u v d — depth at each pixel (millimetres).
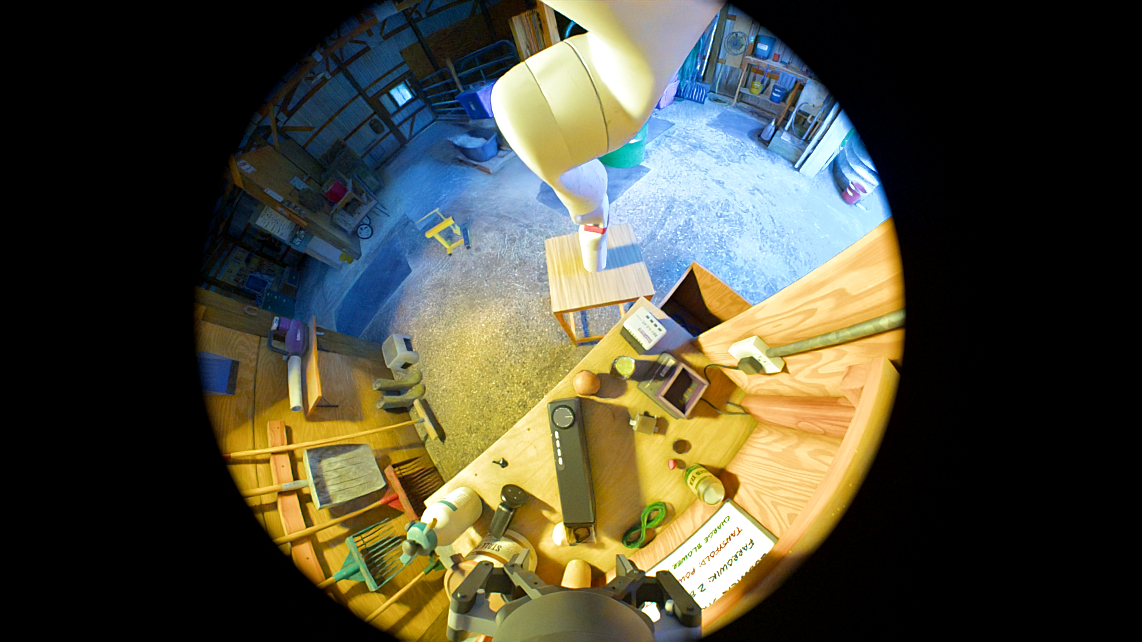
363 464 859
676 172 1807
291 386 728
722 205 1543
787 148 1423
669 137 2045
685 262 1465
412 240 2512
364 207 2860
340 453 790
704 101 2261
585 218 494
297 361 838
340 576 331
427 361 1753
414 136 4909
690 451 431
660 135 2095
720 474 382
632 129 110
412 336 1905
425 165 3503
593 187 257
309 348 967
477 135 2631
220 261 2052
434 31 2958
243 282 2555
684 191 1697
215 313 495
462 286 1940
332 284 2982
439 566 681
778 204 1383
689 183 1718
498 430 1391
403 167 3973
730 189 1578
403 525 797
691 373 439
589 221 504
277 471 445
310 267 3954
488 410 1461
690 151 1877
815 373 204
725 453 400
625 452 476
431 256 2248
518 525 459
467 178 2710
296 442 642
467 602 52
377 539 622
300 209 1849
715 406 451
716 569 181
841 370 156
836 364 161
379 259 2630
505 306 1732
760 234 1354
